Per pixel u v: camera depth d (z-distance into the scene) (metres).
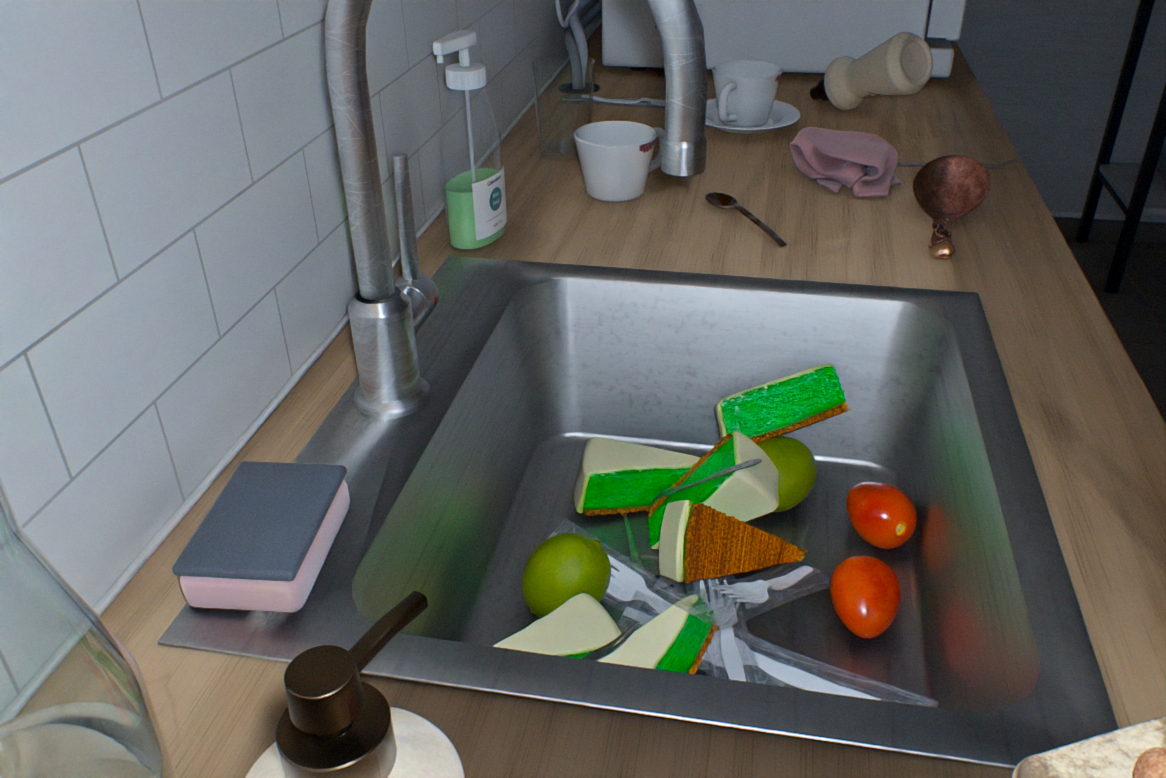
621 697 0.464
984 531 0.604
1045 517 0.572
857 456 0.884
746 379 0.870
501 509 0.811
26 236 0.449
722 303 0.840
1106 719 0.450
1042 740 0.440
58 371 0.478
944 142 1.164
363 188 0.598
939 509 0.725
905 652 0.697
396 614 0.279
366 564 0.554
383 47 0.828
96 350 0.504
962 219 0.962
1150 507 0.583
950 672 0.631
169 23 0.539
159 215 0.545
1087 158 3.015
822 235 0.934
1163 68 2.844
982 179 0.973
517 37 1.238
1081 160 3.022
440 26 0.960
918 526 0.784
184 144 0.562
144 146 0.527
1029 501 0.585
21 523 0.462
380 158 0.844
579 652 0.645
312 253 0.733
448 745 0.298
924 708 0.456
